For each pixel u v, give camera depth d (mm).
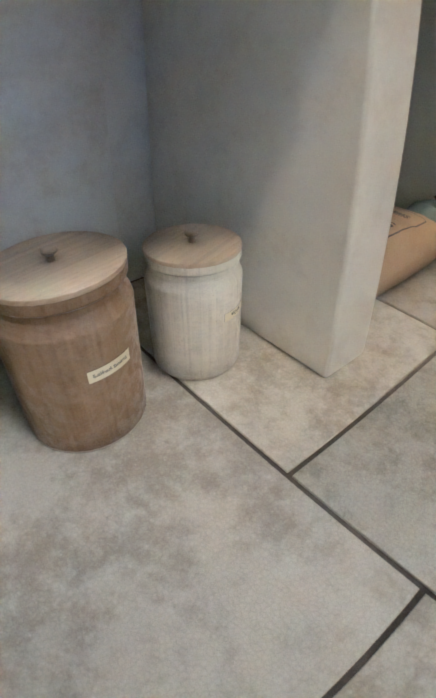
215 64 599
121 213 869
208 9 557
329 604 415
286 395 676
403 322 836
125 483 545
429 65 1015
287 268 668
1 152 655
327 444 602
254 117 589
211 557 464
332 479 548
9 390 683
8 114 630
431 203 1090
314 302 651
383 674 350
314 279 632
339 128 492
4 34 557
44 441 579
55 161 726
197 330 640
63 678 349
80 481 546
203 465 570
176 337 652
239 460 576
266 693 344
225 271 612
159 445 597
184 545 477
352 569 447
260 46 522
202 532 490
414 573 436
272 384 696
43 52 611
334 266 592
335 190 538
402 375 709
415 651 365
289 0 455
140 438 607
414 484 535
